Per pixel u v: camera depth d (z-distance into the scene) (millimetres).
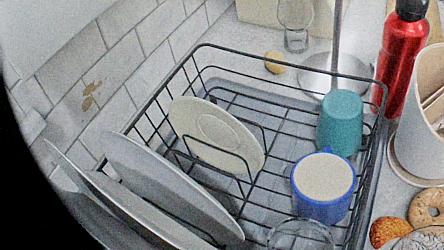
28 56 175
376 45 714
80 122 326
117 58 425
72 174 171
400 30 430
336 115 386
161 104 506
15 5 156
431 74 439
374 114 516
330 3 697
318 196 280
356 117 390
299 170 309
